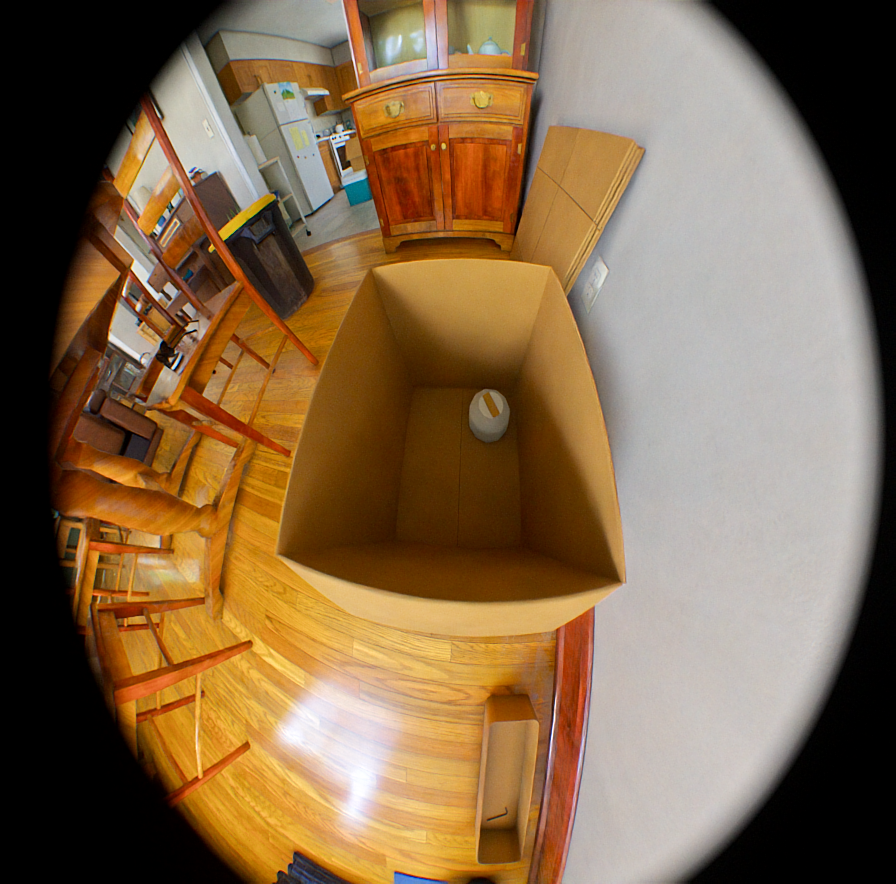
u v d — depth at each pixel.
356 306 0.292
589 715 0.234
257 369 0.787
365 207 1.701
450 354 0.541
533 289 0.358
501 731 0.317
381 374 0.420
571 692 0.301
